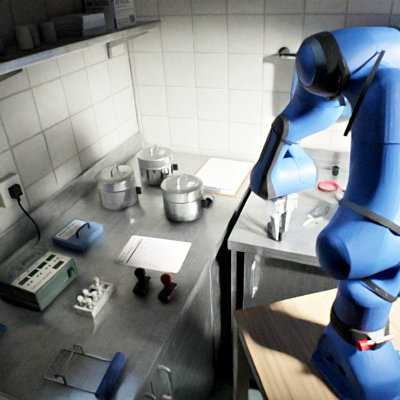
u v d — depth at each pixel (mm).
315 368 825
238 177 1602
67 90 1374
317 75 602
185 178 1358
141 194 1525
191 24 1552
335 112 774
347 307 733
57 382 809
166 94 1761
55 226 1354
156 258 1173
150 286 1069
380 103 554
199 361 1339
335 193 1462
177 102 1760
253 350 874
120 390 799
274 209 1118
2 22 1065
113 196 1397
